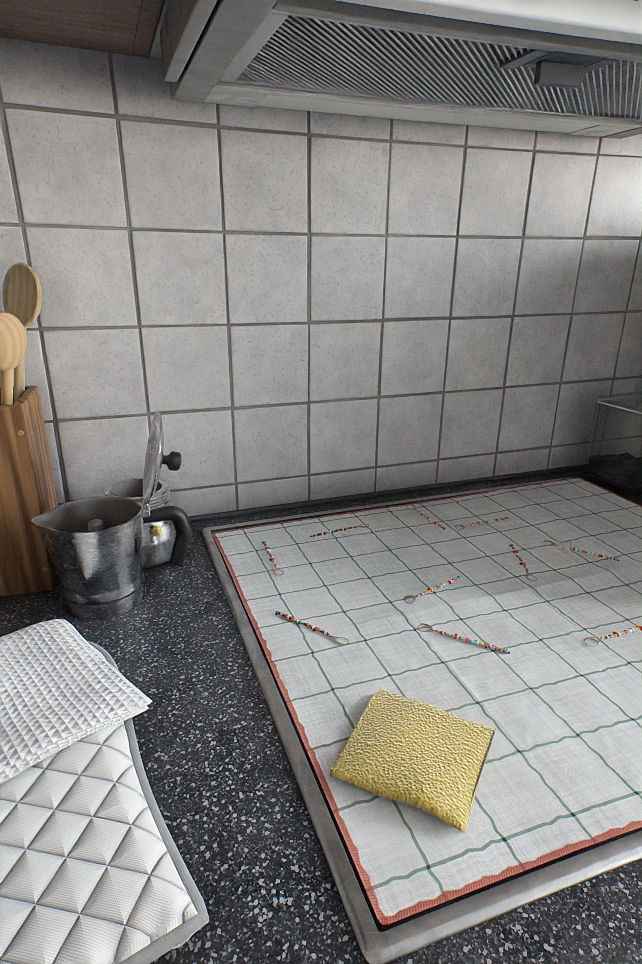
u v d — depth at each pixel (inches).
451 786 14.42
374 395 31.51
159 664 19.53
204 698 18.05
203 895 12.62
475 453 35.09
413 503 31.90
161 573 25.09
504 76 21.23
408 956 11.60
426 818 14.07
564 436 37.02
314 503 32.14
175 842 13.71
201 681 18.76
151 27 20.23
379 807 14.33
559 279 33.12
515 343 33.50
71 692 16.73
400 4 14.09
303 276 28.12
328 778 15.09
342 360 30.22
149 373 27.16
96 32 20.82
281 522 29.52
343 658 19.52
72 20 19.86
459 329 31.96
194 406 28.38
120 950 10.91
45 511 23.56
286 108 24.58
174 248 25.80
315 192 27.07
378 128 27.11
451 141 28.48
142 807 13.59
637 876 13.15
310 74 20.61
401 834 13.70
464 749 15.55
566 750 16.04
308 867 13.17
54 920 11.23
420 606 22.35
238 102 23.59
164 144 24.44
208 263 26.48
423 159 28.31
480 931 12.03
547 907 12.49
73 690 16.81
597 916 12.36
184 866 12.56
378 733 15.94
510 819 14.09
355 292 29.28
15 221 23.58
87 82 22.95
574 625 21.46
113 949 10.93
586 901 12.63
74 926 11.13
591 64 19.42
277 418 30.05
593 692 18.18
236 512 30.72
